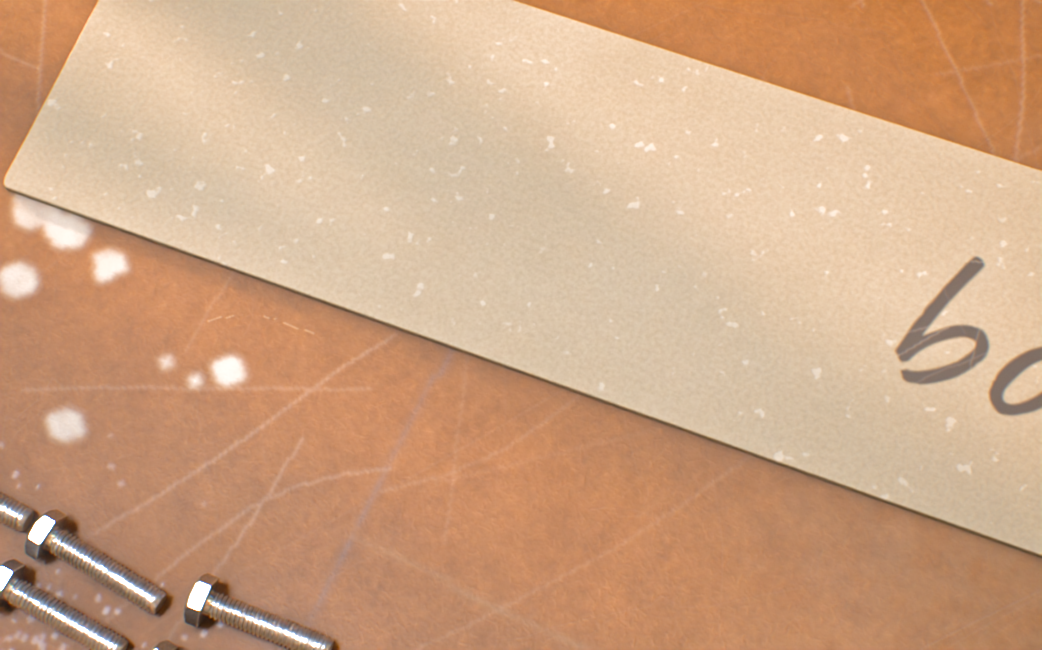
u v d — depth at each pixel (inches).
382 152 16.40
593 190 16.23
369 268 15.98
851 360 15.59
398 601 14.98
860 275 15.88
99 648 14.70
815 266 15.92
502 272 15.95
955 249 15.96
